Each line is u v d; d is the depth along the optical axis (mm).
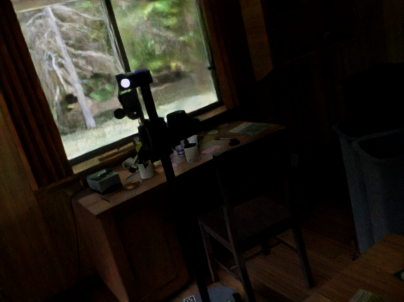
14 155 2430
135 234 2250
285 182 2080
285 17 3458
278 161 2017
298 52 3352
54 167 2480
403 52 3420
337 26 3553
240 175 1928
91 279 2791
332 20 3782
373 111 2983
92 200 2271
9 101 2310
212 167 2835
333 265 2396
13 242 2491
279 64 3184
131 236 2238
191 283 2567
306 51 3428
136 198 2189
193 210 3203
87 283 2778
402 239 1293
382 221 1692
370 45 3645
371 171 1654
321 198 3174
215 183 2885
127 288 2257
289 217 2148
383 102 2924
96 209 2135
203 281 1826
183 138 1624
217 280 2515
